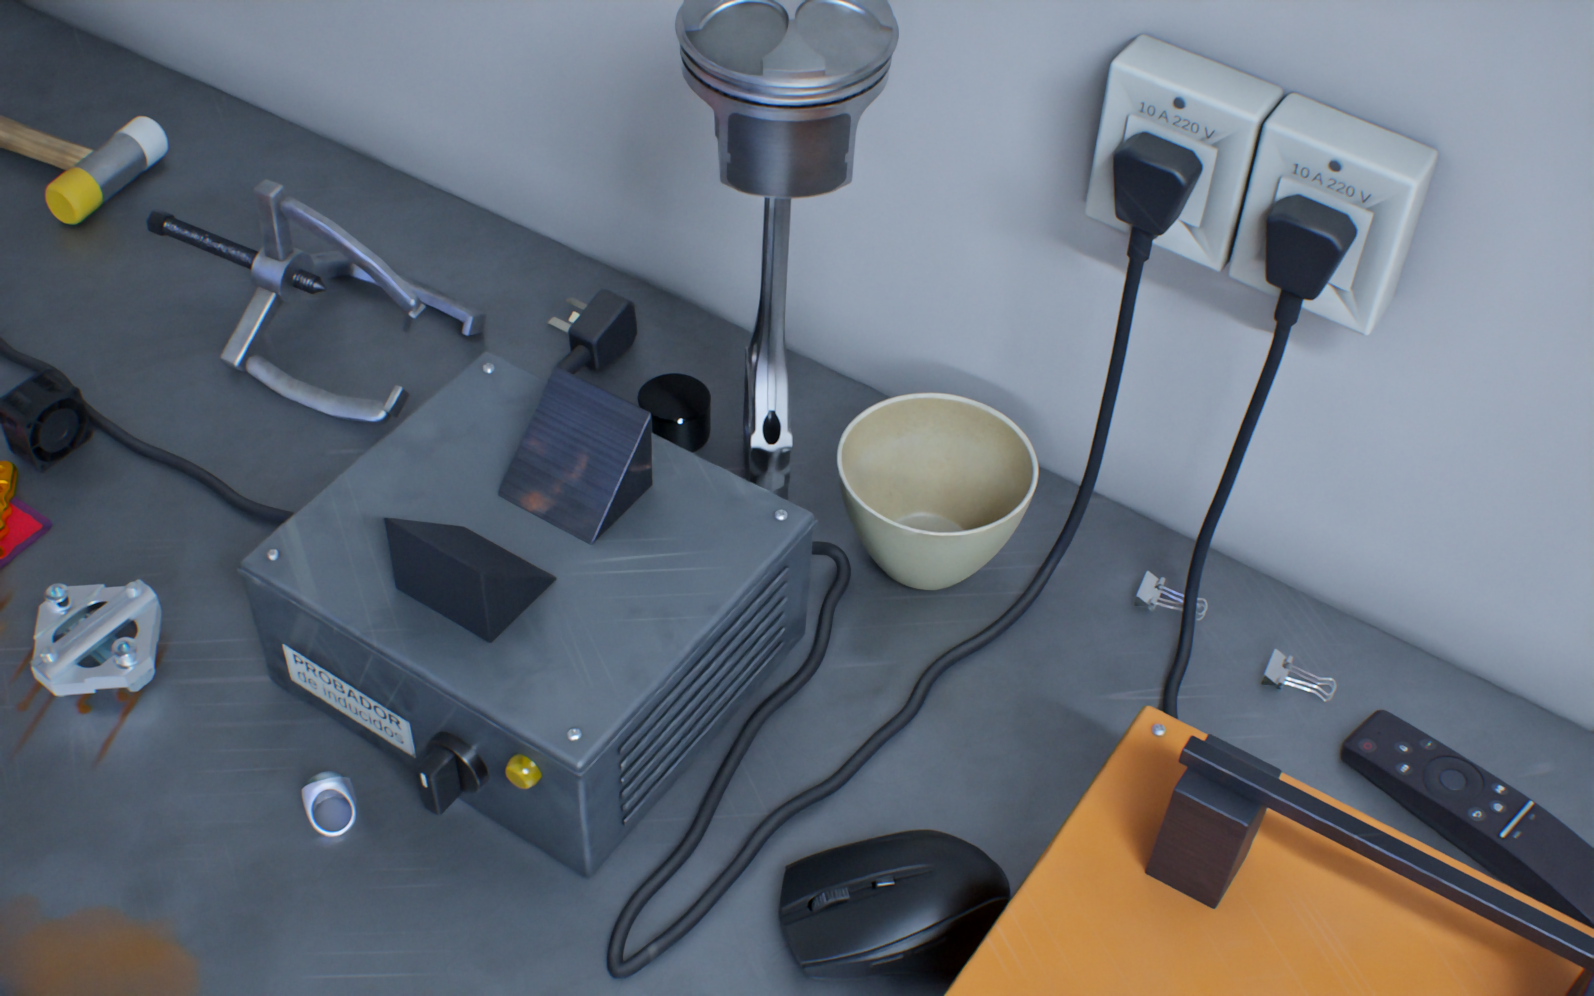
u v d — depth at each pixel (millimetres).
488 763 821
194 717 891
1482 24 726
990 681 927
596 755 782
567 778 785
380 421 1027
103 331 1082
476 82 1108
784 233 881
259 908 819
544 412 871
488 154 1144
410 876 836
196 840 842
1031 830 866
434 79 1129
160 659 915
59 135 1220
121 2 1271
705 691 850
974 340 1008
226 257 1075
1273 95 794
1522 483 856
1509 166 759
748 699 914
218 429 1028
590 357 1057
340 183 1188
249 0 1185
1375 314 808
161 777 866
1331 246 770
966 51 889
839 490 1013
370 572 841
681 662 817
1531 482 852
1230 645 948
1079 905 723
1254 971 704
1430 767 875
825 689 920
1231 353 912
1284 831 750
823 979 803
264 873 832
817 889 812
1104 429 919
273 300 1058
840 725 905
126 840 840
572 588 840
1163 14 813
